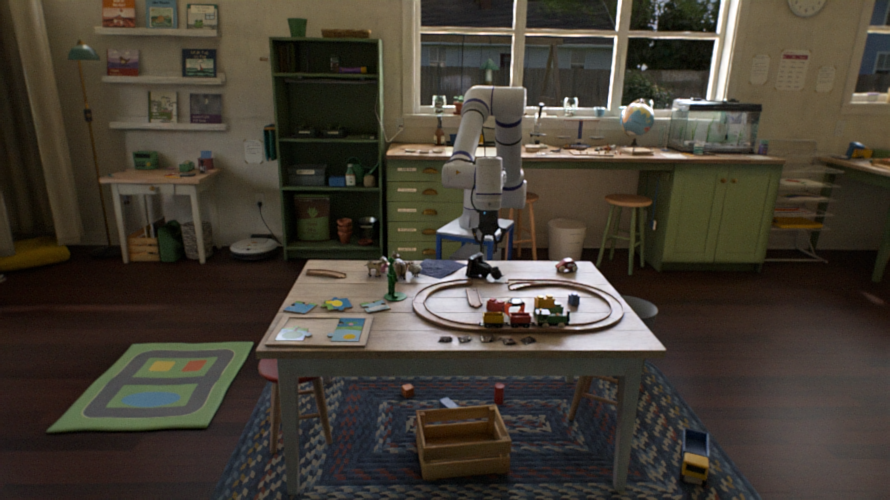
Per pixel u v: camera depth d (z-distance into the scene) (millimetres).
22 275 3673
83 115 4042
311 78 4015
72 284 3541
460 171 2256
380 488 1874
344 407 2317
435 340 1709
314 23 3916
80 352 2719
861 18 4030
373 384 2485
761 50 4084
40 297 3339
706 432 2197
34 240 4013
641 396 2433
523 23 4071
